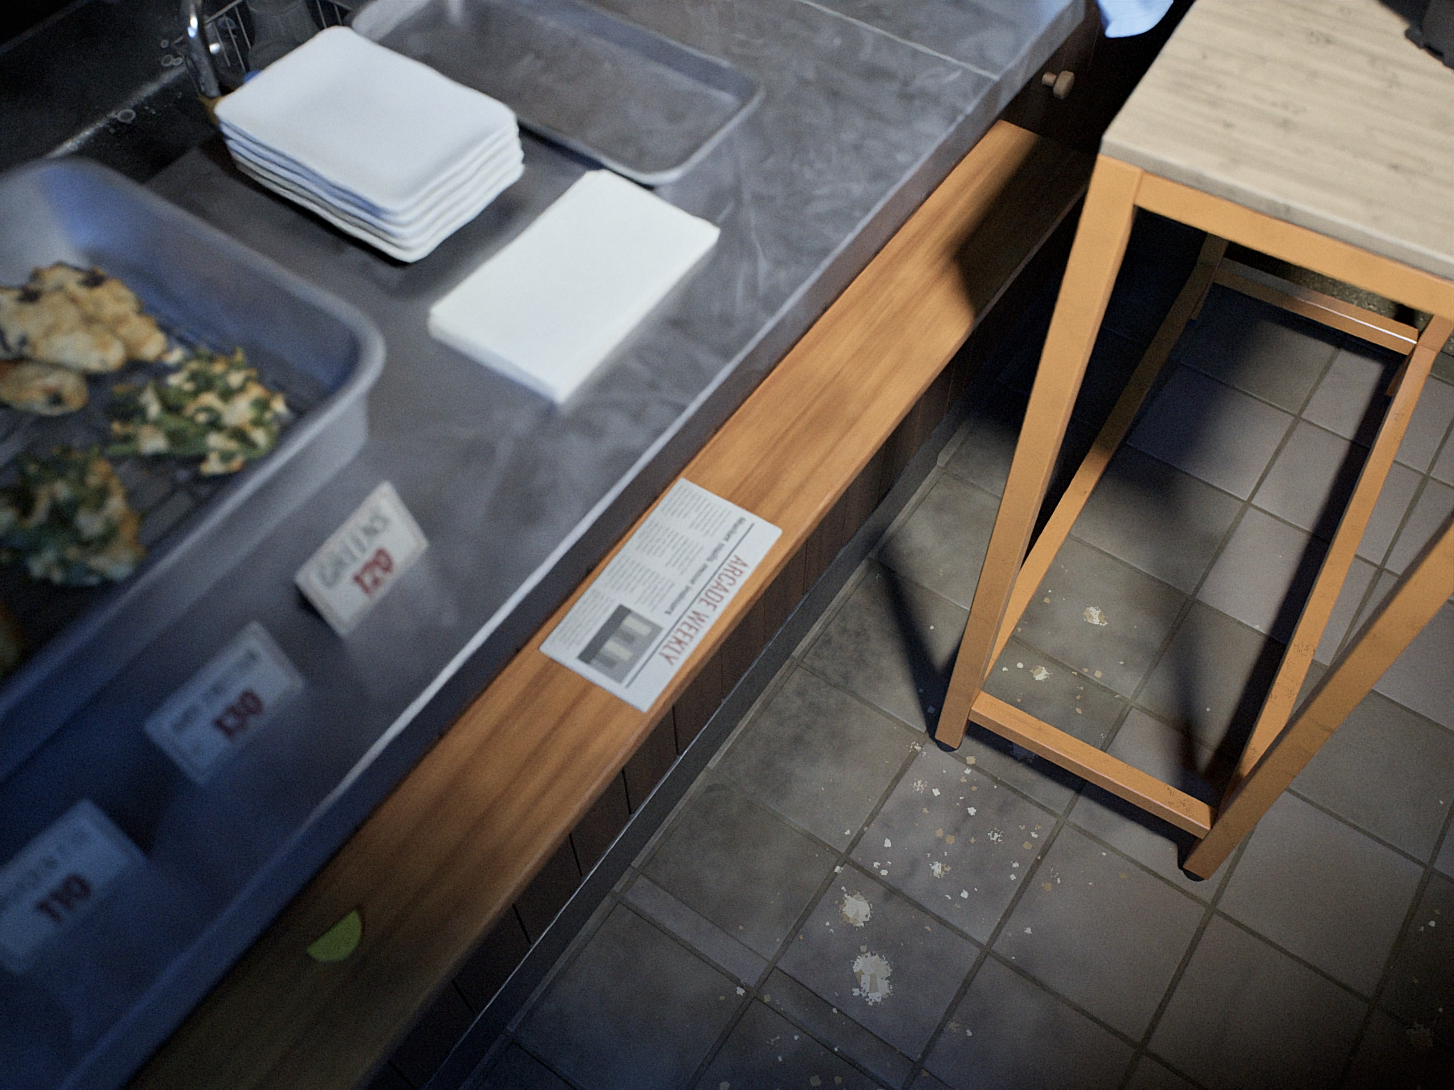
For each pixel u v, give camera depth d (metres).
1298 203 0.862
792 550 1.115
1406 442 1.980
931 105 0.933
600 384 0.787
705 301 0.826
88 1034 0.576
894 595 1.832
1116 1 1.020
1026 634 1.795
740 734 1.715
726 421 1.187
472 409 0.777
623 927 1.570
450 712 0.698
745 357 0.803
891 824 1.641
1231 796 1.459
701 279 0.837
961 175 1.370
